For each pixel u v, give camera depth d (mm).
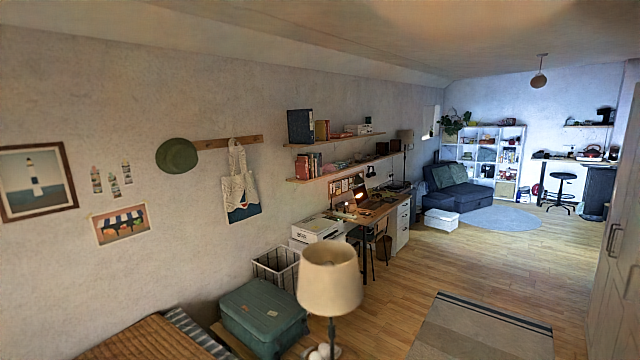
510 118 5178
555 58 3796
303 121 2460
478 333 2261
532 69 4825
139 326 1716
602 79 4519
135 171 1689
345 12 1720
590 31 2456
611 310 1576
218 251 2200
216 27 1804
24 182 1328
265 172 2475
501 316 2433
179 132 1862
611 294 1621
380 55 3051
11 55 1255
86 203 1525
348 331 2353
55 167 1405
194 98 1913
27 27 1282
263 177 2464
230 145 2137
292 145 2514
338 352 1388
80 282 1545
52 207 1414
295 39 2264
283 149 2611
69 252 1493
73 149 1457
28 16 1250
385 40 2430
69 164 1451
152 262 1826
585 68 4619
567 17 2029
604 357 1574
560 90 4874
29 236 1368
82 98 1460
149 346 1562
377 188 3925
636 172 1506
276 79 2448
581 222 4291
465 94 5844
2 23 1224
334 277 1072
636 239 1355
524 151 5387
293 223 2838
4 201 1285
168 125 1803
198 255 2072
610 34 2599
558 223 4294
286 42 2264
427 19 346
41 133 1358
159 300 1890
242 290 1901
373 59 3257
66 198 1452
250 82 2245
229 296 1843
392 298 2744
